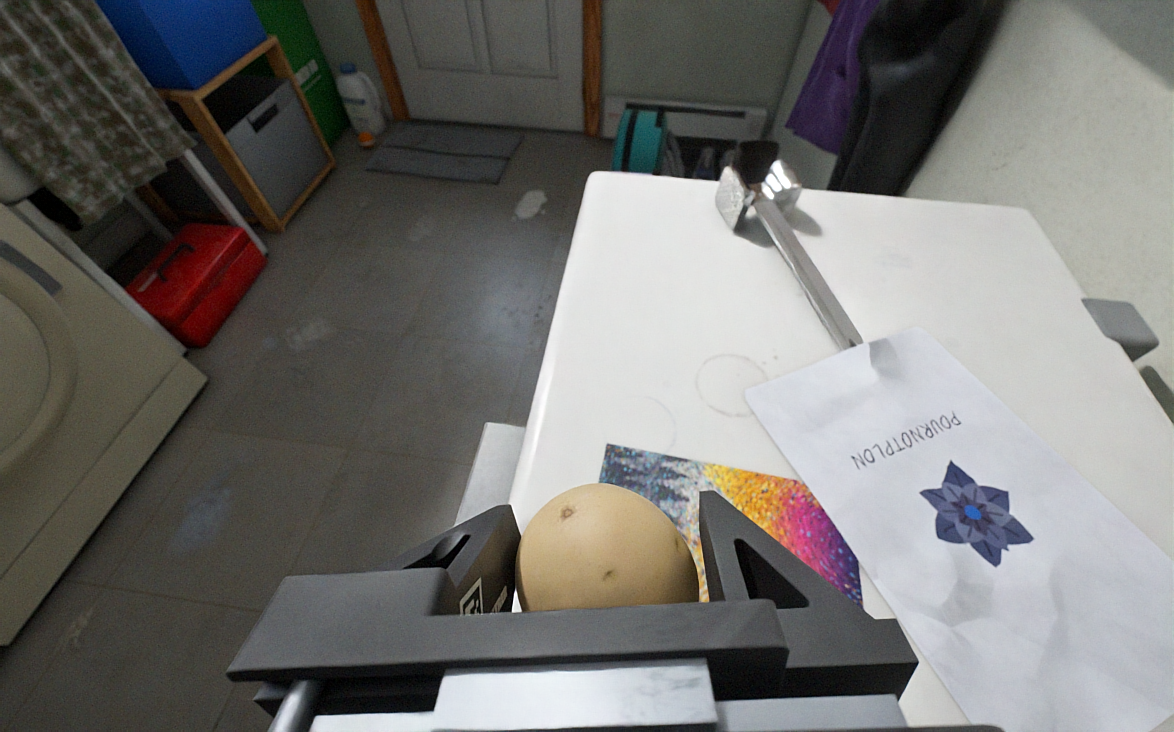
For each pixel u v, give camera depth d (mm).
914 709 255
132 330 1142
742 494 323
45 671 961
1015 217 512
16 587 975
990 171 715
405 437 1281
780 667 70
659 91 2023
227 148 1507
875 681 89
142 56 1329
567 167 2061
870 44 839
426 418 1316
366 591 82
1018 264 467
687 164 2076
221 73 1464
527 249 1740
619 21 1835
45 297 930
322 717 73
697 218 505
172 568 1079
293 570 1079
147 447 1213
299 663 73
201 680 954
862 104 935
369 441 1273
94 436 1086
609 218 503
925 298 438
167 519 1144
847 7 999
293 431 1288
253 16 1558
